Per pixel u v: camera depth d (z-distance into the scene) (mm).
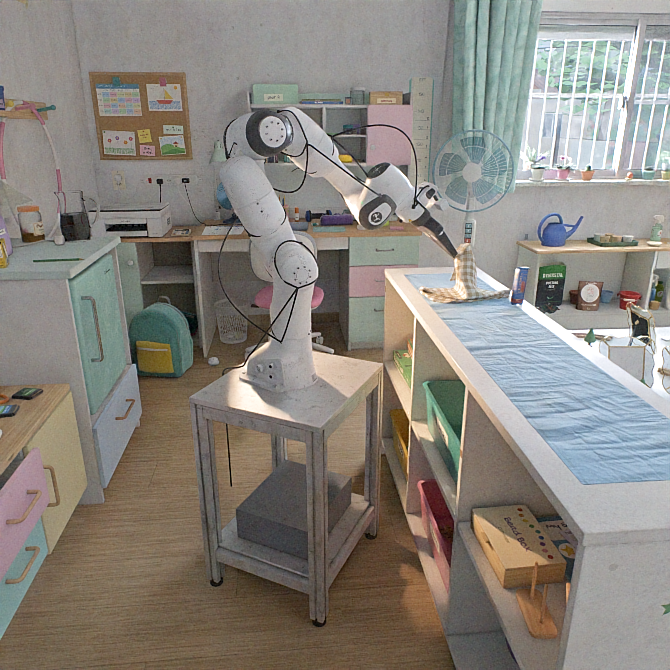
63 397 1851
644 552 766
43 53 2841
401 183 1545
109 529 1957
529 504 1336
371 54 3491
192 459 2370
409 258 3333
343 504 1786
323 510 1447
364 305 3404
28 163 2630
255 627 1572
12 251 1981
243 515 1659
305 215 3591
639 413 1055
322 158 1441
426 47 3507
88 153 3461
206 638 1538
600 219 3989
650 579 784
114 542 1895
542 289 3929
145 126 3493
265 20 3374
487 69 3238
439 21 3465
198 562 1808
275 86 3290
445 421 1481
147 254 3592
